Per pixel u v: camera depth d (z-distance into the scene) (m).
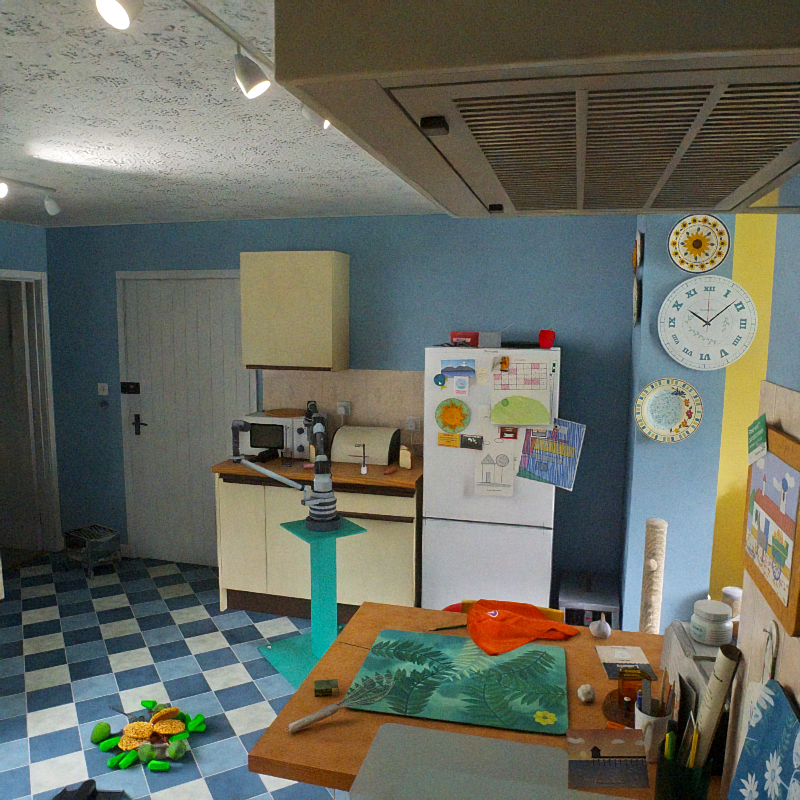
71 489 4.956
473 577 3.619
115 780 2.517
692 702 1.342
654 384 3.259
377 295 4.187
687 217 3.128
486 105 0.452
